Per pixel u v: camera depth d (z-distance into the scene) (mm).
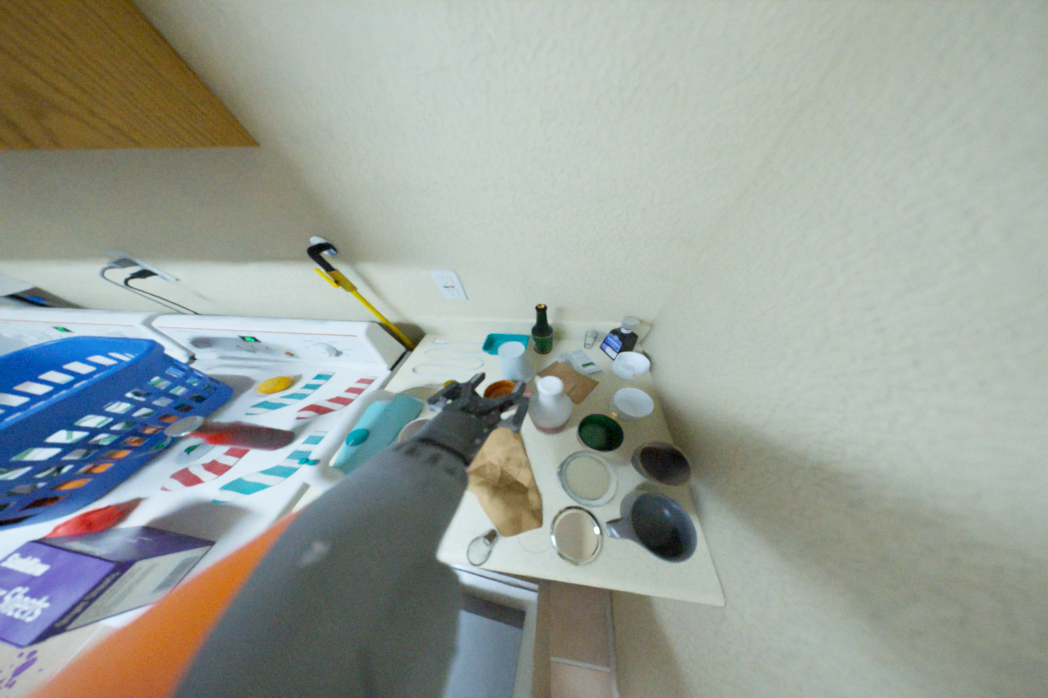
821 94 233
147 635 90
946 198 151
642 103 262
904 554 157
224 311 788
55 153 374
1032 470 118
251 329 579
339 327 557
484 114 283
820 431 212
